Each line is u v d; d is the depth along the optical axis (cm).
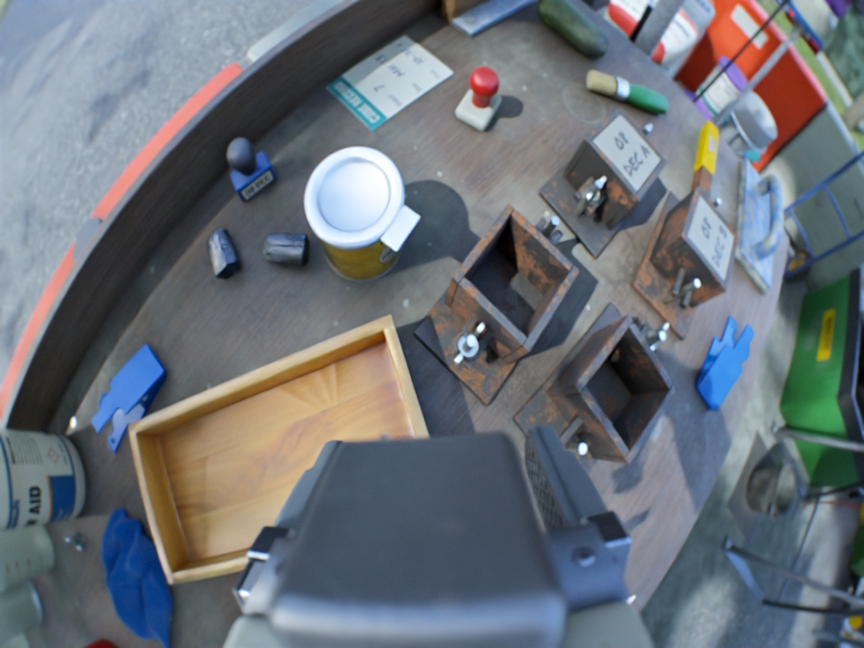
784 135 119.8
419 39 45.8
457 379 36.5
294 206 39.1
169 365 34.5
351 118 42.0
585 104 45.4
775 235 36.9
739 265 42.6
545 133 43.5
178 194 34.9
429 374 36.4
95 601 26.6
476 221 40.1
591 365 29.6
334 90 42.5
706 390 37.0
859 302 90.9
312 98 42.4
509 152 42.4
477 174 41.3
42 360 26.0
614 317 38.2
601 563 5.4
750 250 41.1
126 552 27.2
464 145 42.1
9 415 22.4
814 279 139.5
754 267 40.8
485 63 45.5
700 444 36.7
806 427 113.9
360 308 37.3
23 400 24.4
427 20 46.9
